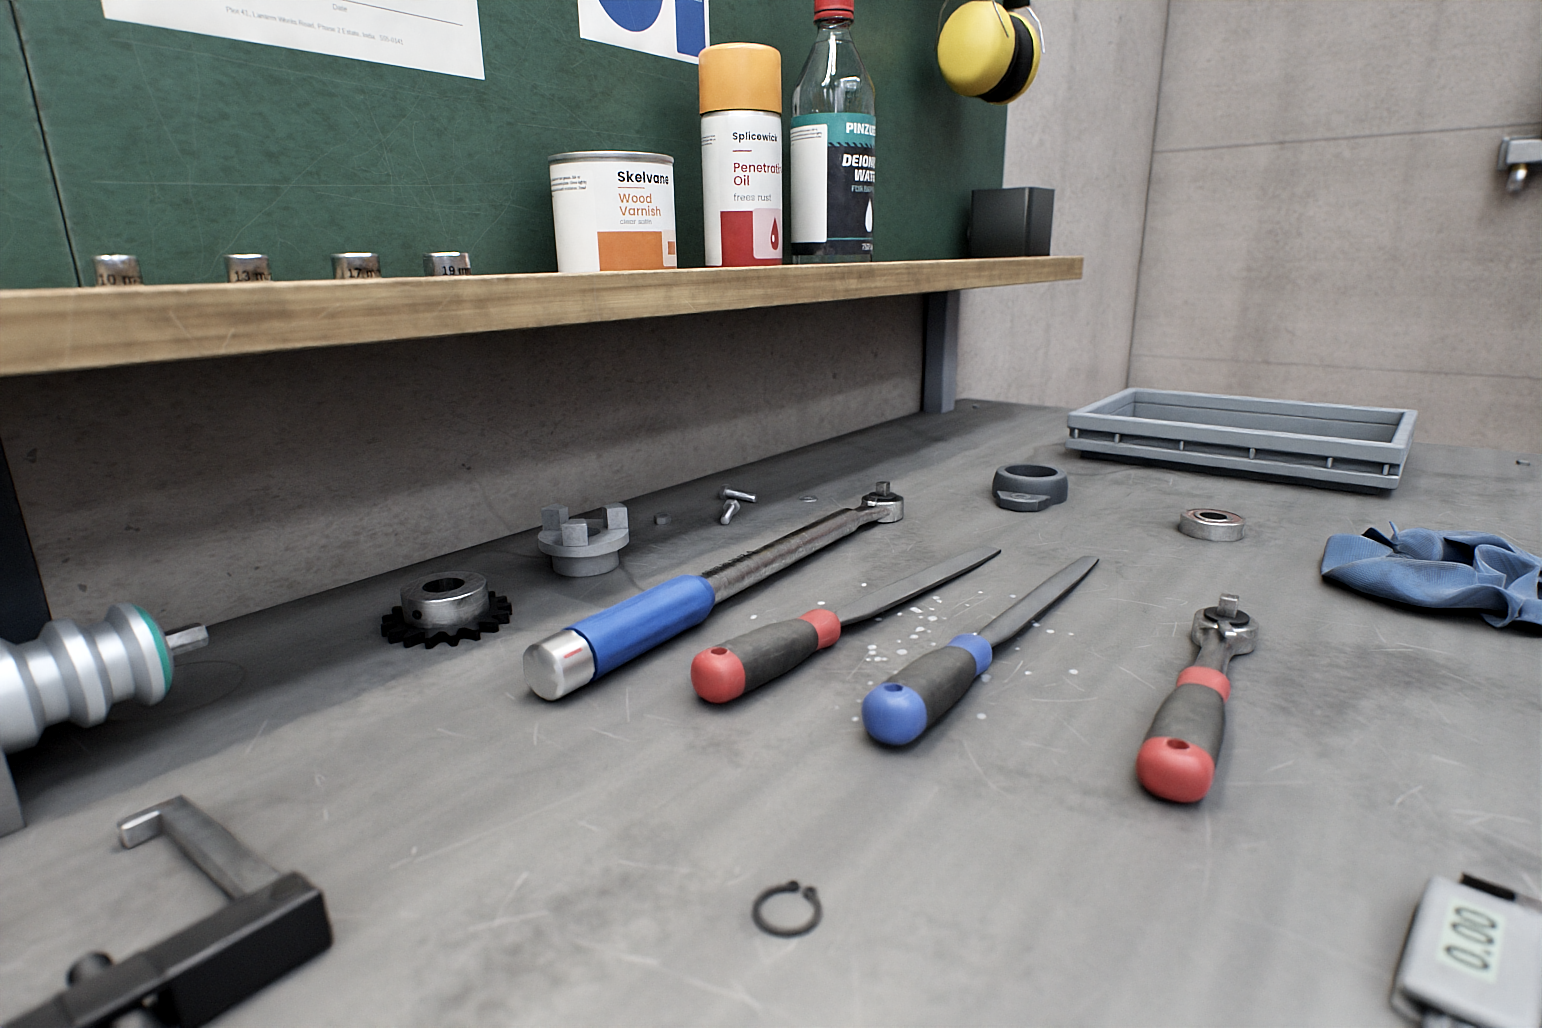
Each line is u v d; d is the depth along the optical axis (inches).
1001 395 57.58
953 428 43.75
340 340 16.05
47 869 12.88
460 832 13.59
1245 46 67.72
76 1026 9.18
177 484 20.50
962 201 44.05
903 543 26.70
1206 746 14.17
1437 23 60.59
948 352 47.26
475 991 10.65
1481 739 15.76
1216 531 26.42
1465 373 64.27
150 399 19.78
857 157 29.86
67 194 16.30
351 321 16.14
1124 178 69.28
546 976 10.85
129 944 11.45
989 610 21.67
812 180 30.09
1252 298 71.57
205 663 19.38
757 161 26.30
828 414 41.74
